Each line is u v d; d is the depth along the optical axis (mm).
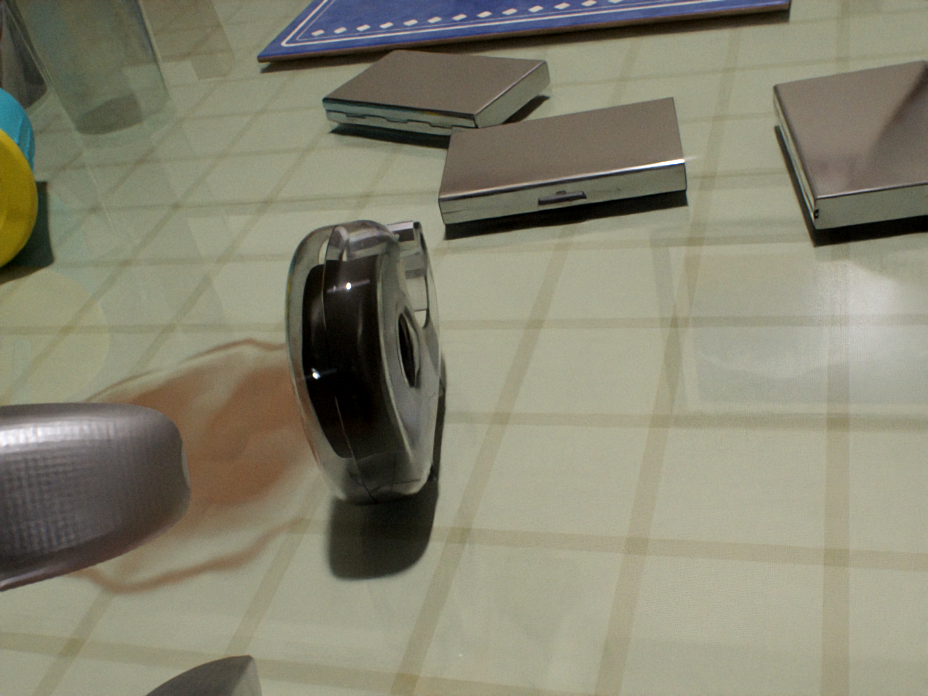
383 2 662
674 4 556
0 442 133
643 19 553
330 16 663
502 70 514
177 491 145
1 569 133
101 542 139
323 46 621
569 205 422
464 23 601
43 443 135
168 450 144
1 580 134
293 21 671
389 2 660
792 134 405
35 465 134
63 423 138
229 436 351
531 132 454
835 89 425
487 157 444
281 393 364
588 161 422
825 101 419
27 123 541
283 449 340
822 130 402
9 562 133
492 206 425
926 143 378
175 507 145
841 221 370
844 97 419
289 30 658
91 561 140
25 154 495
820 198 366
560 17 576
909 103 404
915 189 361
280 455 338
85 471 137
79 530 137
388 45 604
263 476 331
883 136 389
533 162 432
